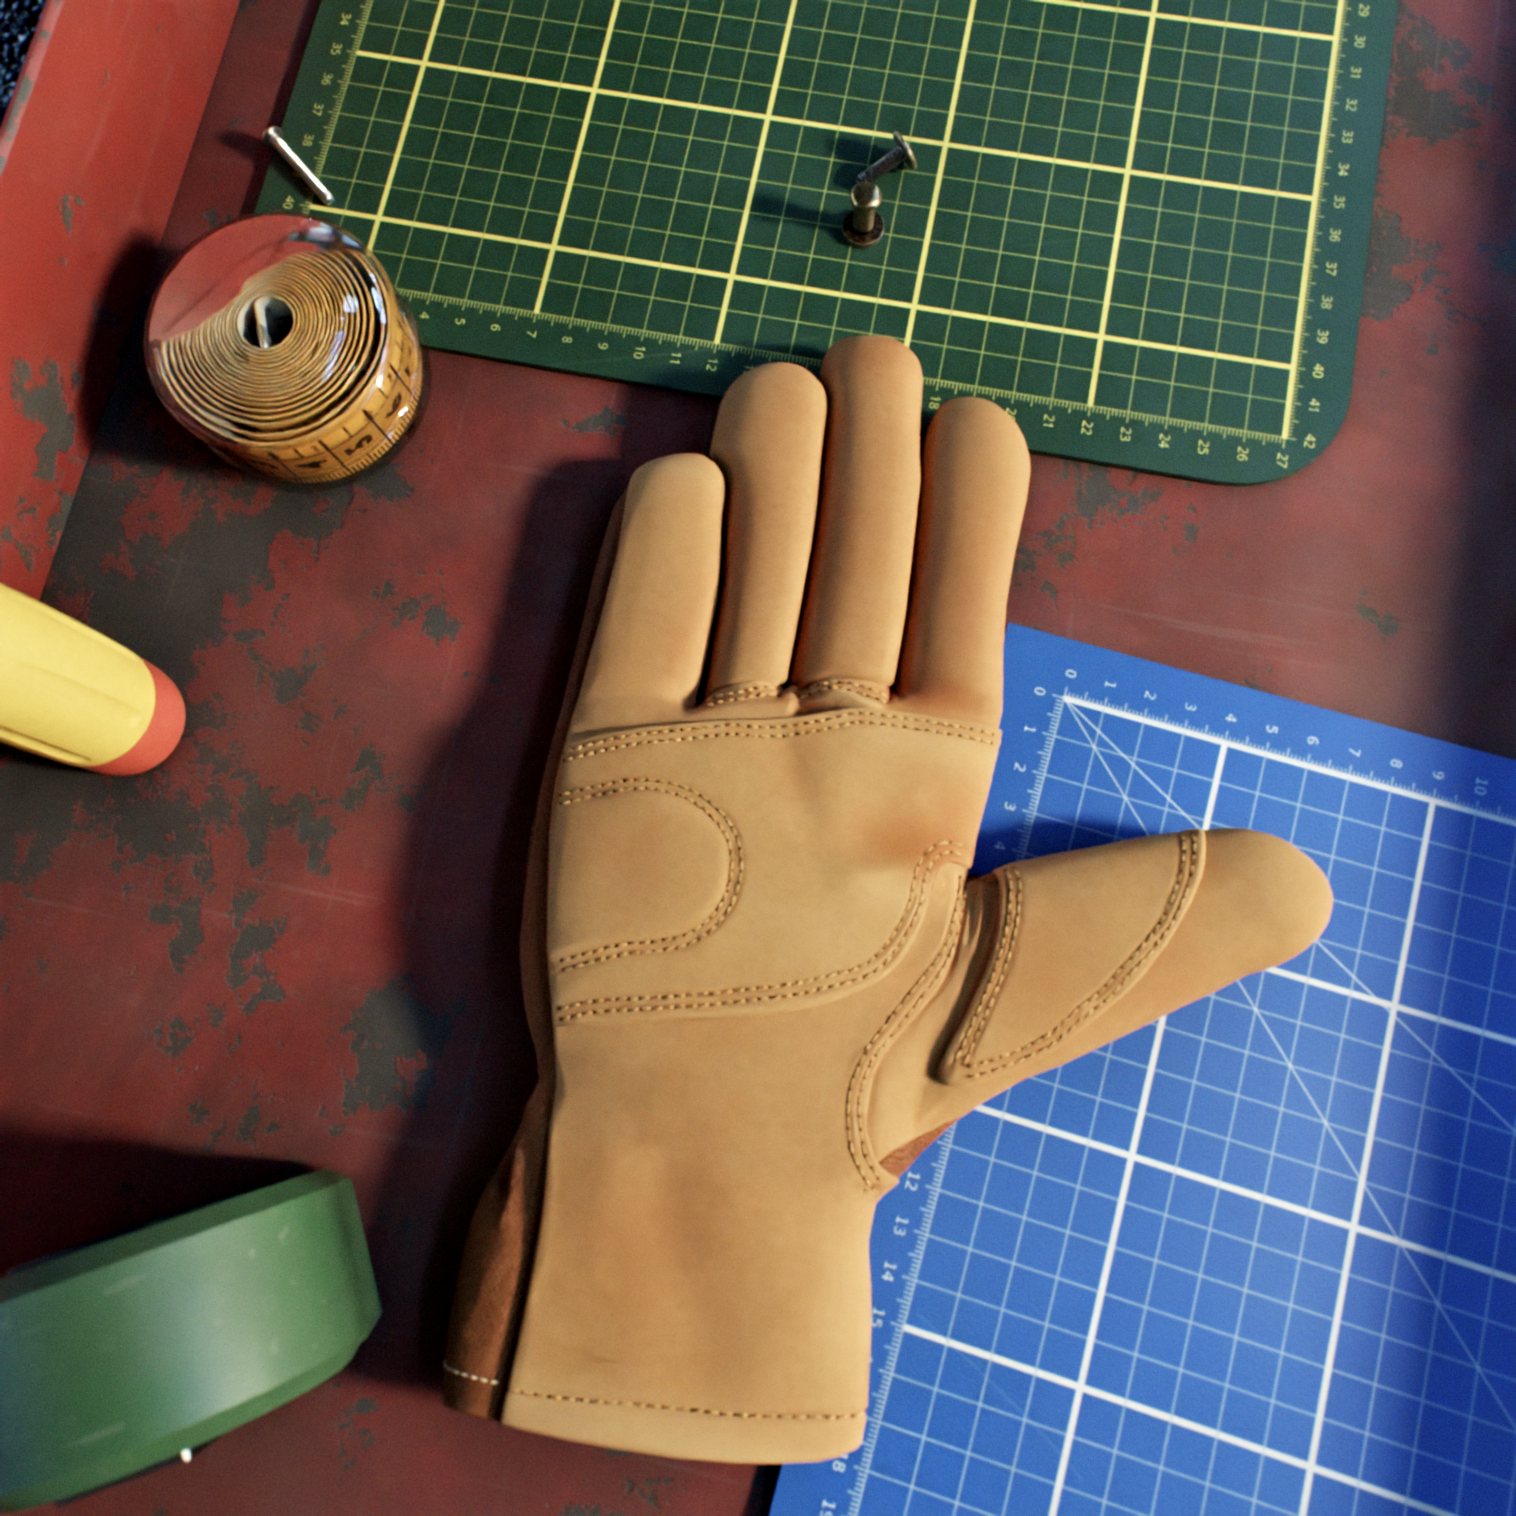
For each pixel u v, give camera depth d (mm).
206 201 346
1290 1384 268
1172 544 313
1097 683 303
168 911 303
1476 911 288
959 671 286
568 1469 272
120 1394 213
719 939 268
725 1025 266
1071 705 302
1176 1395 268
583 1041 270
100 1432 212
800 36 347
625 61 348
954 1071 265
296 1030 295
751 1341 255
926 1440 268
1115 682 303
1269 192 331
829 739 280
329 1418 276
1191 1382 268
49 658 254
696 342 328
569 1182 264
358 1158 288
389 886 302
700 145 341
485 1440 274
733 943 268
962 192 335
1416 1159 276
